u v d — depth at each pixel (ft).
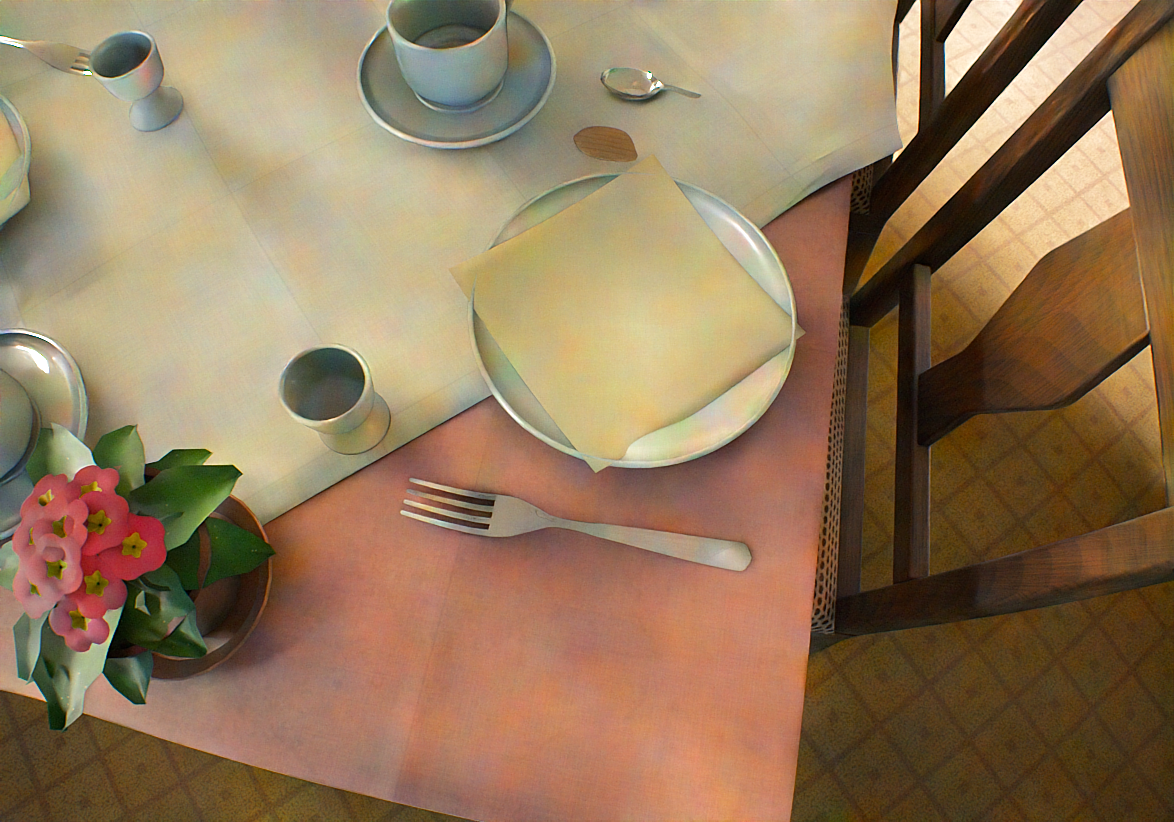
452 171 1.766
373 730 1.349
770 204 1.750
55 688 1.076
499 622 1.422
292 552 1.453
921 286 2.362
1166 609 3.932
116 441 1.253
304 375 1.413
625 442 1.494
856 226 3.064
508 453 1.537
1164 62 1.433
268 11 1.934
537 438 1.550
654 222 1.685
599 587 1.450
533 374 1.545
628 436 1.503
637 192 1.691
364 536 1.469
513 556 1.465
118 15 1.924
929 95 2.656
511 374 1.535
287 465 1.507
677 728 1.369
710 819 1.318
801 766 3.622
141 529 1.079
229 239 1.683
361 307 1.635
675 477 1.532
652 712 1.377
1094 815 3.555
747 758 1.355
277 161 1.761
